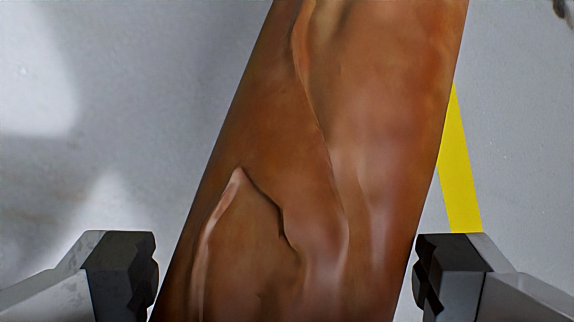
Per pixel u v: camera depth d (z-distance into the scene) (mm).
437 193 367
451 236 96
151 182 246
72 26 217
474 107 378
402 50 102
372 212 93
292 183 90
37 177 217
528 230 443
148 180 245
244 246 91
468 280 85
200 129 257
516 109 409
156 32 238
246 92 106
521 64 405
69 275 83
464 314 88
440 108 104
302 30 105
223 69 260
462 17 114
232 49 261
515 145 415
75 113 223
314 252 86
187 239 97
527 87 414
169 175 251
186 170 256
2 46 204
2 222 212
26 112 212
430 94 101
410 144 97
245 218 93
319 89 99
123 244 93
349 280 87
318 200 89
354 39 100
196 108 254
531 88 417
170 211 254
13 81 207
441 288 86
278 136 94
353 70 99
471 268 85
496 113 395
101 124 229
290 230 87
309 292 84
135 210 243
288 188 90
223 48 258
